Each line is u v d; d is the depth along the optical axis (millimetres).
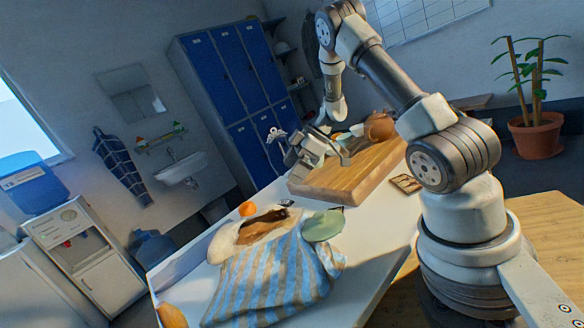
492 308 300
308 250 445
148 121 2258
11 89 1801
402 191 582
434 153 267
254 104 2427
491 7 1584
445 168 262
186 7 2445
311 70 2859
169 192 2376
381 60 324
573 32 1410
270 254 519
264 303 418
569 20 1399
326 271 441
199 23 2524
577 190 1240
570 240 416
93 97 2015
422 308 389
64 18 1900
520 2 1496
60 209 1651
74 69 1940
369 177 627
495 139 266
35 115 1878
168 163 2367
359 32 334
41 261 1558
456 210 282
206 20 2568
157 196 2313
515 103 1759
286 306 407
